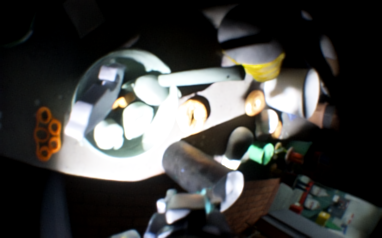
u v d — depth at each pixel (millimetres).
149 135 338
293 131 944
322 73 2538
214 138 600
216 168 381
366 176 1680
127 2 356
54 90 315
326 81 2469
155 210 1549
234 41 367
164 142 499
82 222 1162
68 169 363
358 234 2639
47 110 305
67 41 307
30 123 293
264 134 681
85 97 224
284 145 912
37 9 189
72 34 309
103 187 1231
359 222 2974
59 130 328
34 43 262
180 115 485
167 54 447
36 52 270
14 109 263
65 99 334
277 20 327
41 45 273
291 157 783
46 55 286
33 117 296
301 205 3843
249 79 635
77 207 1126
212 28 502
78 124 205
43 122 303
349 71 2145
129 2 359
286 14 2049
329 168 2196
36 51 270
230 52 371
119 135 287
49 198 386
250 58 354
